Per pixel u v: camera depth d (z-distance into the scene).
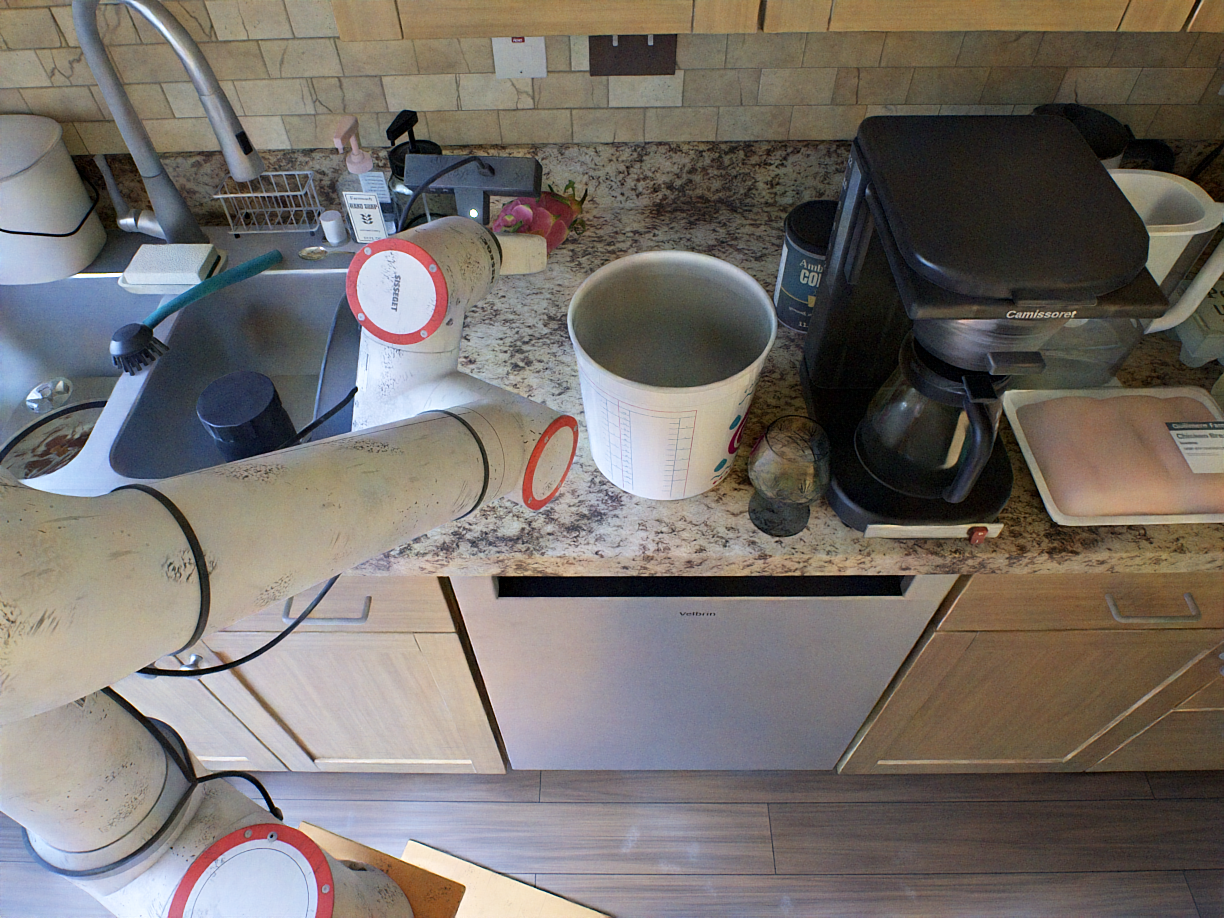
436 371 0.632
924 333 0.698
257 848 0.574
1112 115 1.116
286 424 1.025
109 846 0.545
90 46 0.949
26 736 0.444
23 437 1.191
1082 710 1.244
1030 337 0.643
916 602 0.970
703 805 1.543
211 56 1.067
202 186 1.210
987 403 0.737
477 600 0.977
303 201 1.230
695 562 0.844
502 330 1.061
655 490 0.862
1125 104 1.105
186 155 1.174
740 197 1.217
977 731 1.316
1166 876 1.438
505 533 0.858
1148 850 1.467
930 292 0.610
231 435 0.965
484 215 0.737
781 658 1.096
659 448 0.797
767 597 0.968
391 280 0.587
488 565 0.854
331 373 1.010
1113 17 0.689
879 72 1.076
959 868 1.460
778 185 1.200
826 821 1.519
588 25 0.704
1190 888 1.424
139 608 0.311
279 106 1.123
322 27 1.038
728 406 0.765
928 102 1.107
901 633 1.034
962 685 1.169
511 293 1.108
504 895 1.441
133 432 0.984
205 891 0.557
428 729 1.331
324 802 1.562
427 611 0.990
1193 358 0.977
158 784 0.568
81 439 1.209
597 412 0.808
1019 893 1.430
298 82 1.096
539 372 1.010
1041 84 1.084
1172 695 1.180
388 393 0.629
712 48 1.055
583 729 1.316
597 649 1.079
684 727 1.304
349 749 1.416
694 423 0.765
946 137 0.709
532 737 1.348
